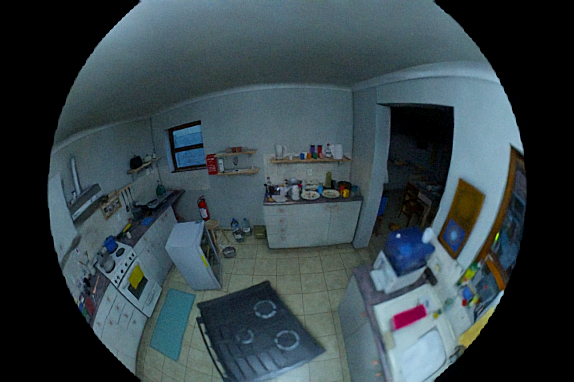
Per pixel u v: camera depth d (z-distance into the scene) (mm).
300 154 2327
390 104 1377
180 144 3935
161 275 1655
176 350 749
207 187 2676
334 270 2106
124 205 1535
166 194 2313
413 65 640
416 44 351
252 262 2317
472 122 359
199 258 1524
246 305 995
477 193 392
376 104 1530
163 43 344
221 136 2325
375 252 2306
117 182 1385
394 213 3263
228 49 715
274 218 2282
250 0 250
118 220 1355
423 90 735
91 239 704
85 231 612
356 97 1995
